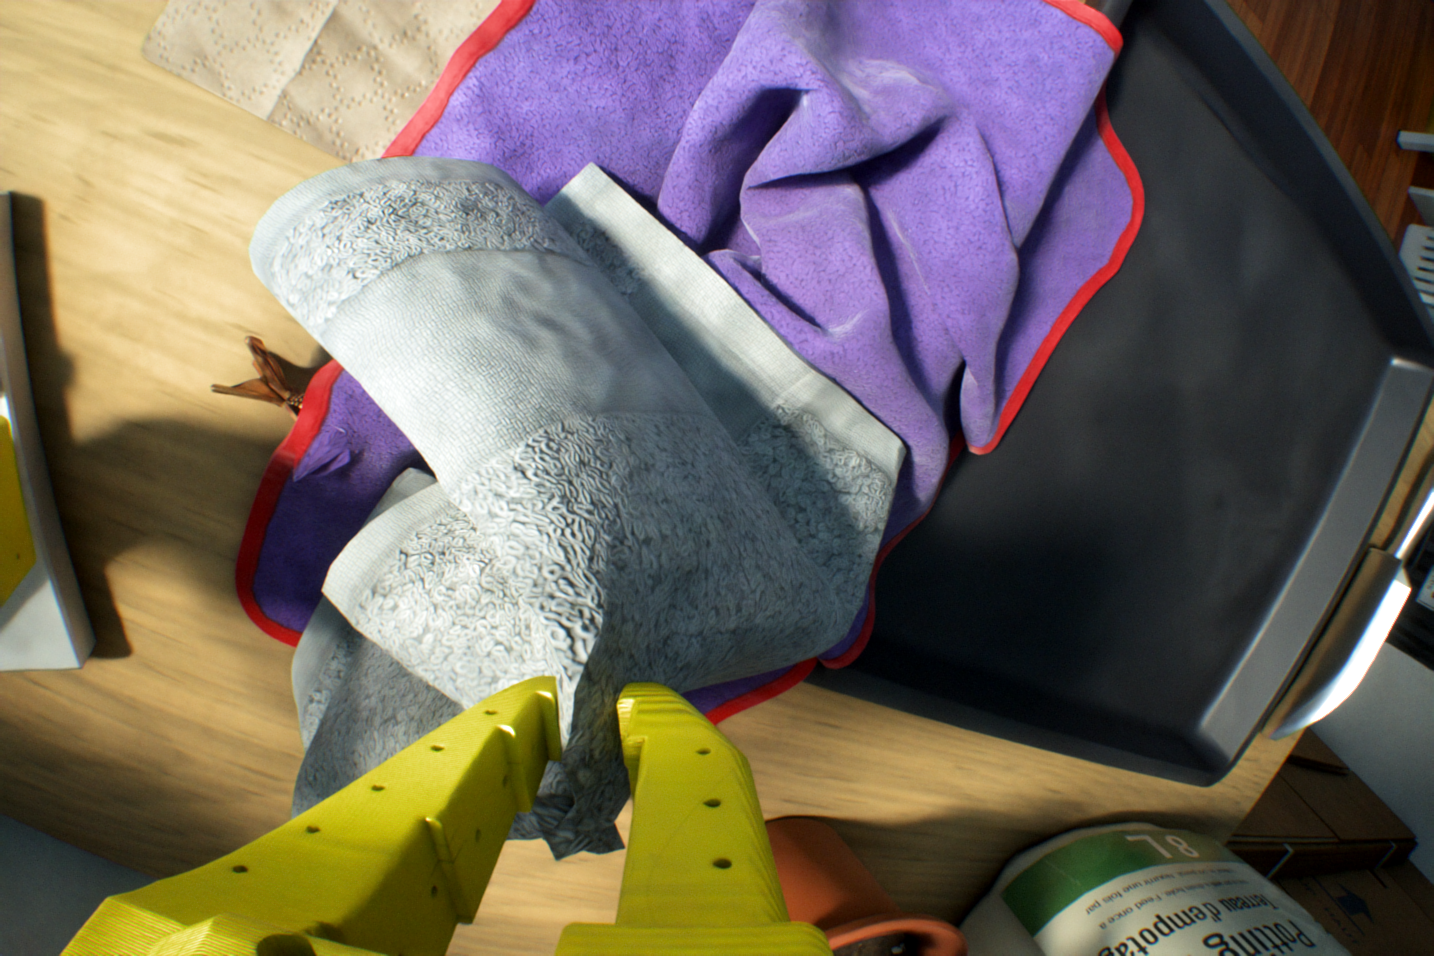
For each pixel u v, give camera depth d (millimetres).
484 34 179
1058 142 226
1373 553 406
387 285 132
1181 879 342
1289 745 470
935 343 232
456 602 134
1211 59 259
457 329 129
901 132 201
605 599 107
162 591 221
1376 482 361
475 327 131
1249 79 256
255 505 219
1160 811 429
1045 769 372
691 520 136
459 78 190
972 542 304
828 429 213
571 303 155
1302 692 406
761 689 259
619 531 117
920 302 231
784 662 189
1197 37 252
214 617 230
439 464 118
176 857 248
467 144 198
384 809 80
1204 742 392
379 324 128
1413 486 432
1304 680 410
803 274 214
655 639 122
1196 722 398
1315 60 1303
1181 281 301
